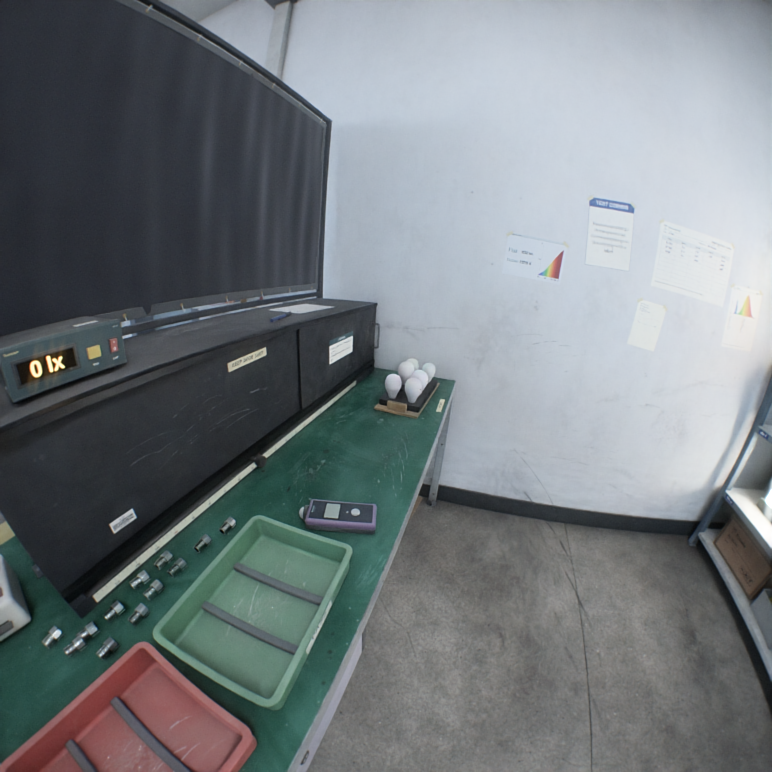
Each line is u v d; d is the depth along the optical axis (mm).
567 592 1080
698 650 645
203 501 548
